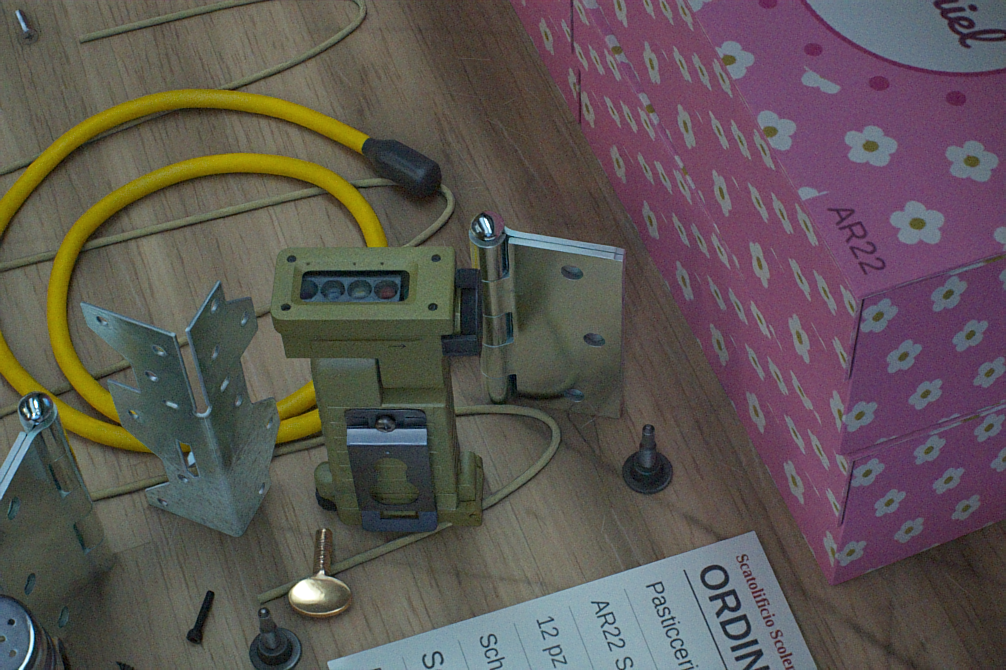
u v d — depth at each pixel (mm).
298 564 667
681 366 709
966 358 569
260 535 674
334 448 637
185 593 662
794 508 664
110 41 818
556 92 790
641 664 638
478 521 670
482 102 788
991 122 558
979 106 562
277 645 639
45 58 814
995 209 539
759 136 565
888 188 545
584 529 671
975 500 644
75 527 641
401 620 653
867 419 577
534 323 662
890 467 603
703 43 590
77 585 651
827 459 608
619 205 754
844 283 531
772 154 558
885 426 584
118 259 748
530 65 799
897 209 541
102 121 777
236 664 645
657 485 678
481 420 698
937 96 565
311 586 655
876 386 564
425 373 602
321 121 775
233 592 661
